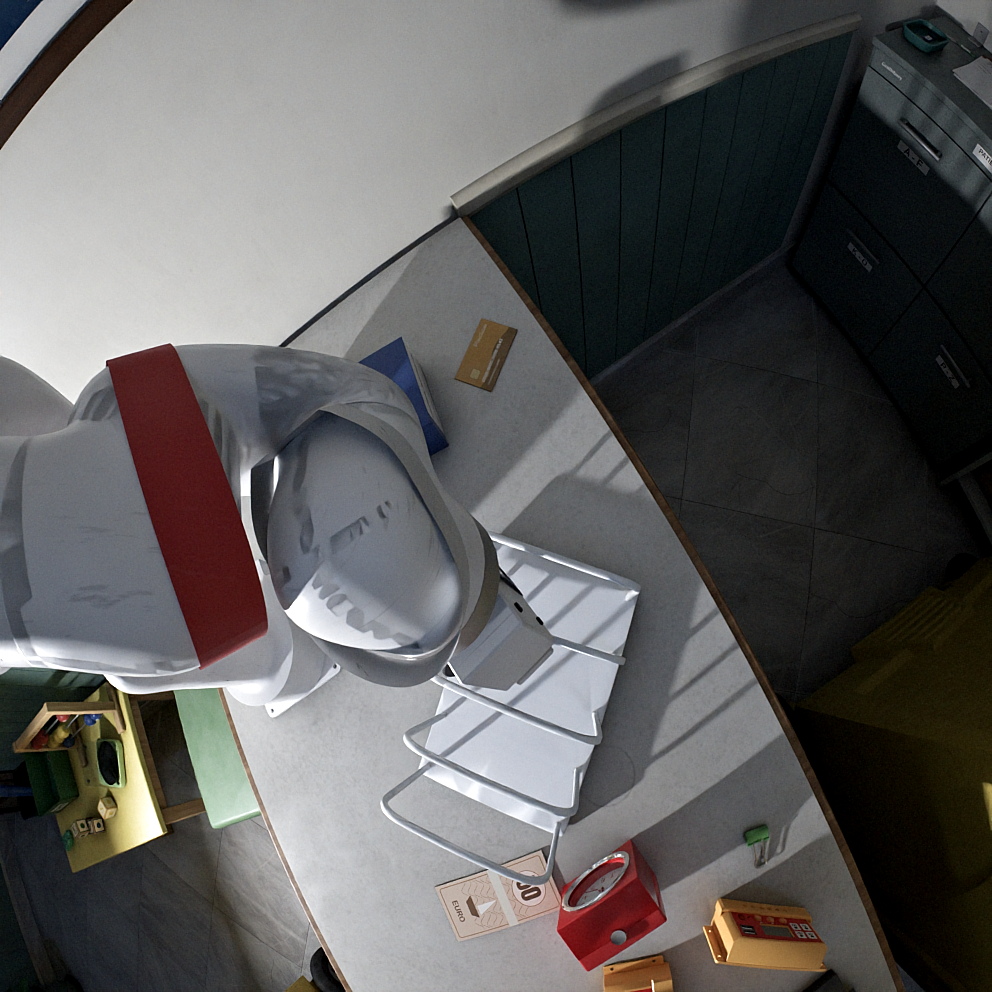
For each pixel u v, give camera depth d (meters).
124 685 0.312
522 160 0.654
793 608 1.217
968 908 0.322
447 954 0.431
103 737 1.106
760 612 1.242
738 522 1.322
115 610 0.120
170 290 0.526
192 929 1.368
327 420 0.194
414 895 0.459
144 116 0.349
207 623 0.140
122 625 0.122
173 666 0.140
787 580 1.241
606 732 0.463
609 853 0.427
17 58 0.215
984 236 0.644
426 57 0.467
